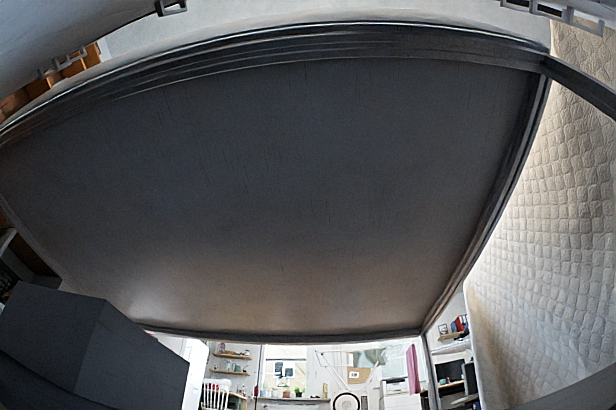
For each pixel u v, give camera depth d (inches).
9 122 18.16
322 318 42.47
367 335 47.10
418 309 40.76
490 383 32.58
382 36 13.63
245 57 15.06
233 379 156.45
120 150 20.94
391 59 15.90
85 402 8.02
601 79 13.95
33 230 30.40
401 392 123.02
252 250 30.07
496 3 57.45
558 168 23.06
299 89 17.71
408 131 19.59
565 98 19.44
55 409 3.14
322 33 14.52
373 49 14.24
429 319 41.24
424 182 22.92
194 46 15.40
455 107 17.85
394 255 30.28
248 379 155.99
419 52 14.08
